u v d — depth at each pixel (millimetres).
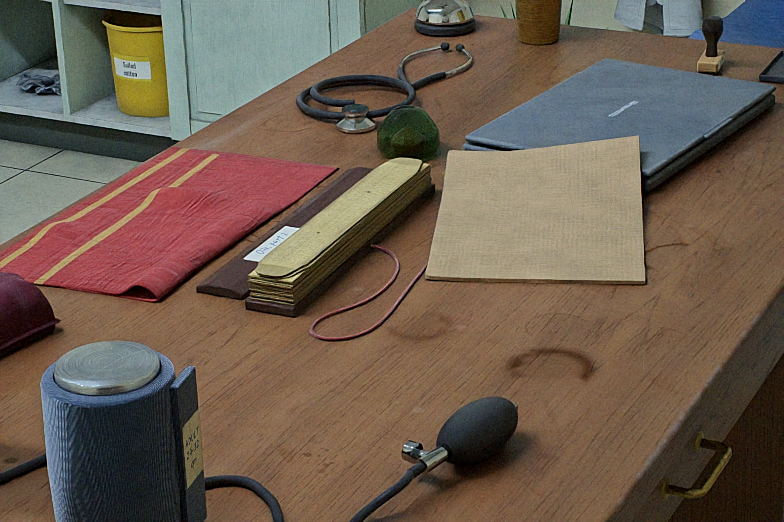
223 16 3969
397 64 2411
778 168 2023
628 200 1916
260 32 3941
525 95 2279
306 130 2182
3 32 4518
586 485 1413
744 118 2138
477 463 1449
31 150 4395
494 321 1686
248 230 1890
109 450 1267
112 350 1307
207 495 1415
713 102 2149
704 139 2065
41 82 4462
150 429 1275
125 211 1954
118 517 1288
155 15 4356
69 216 1948
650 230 1872
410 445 1419
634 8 3977
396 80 2290
